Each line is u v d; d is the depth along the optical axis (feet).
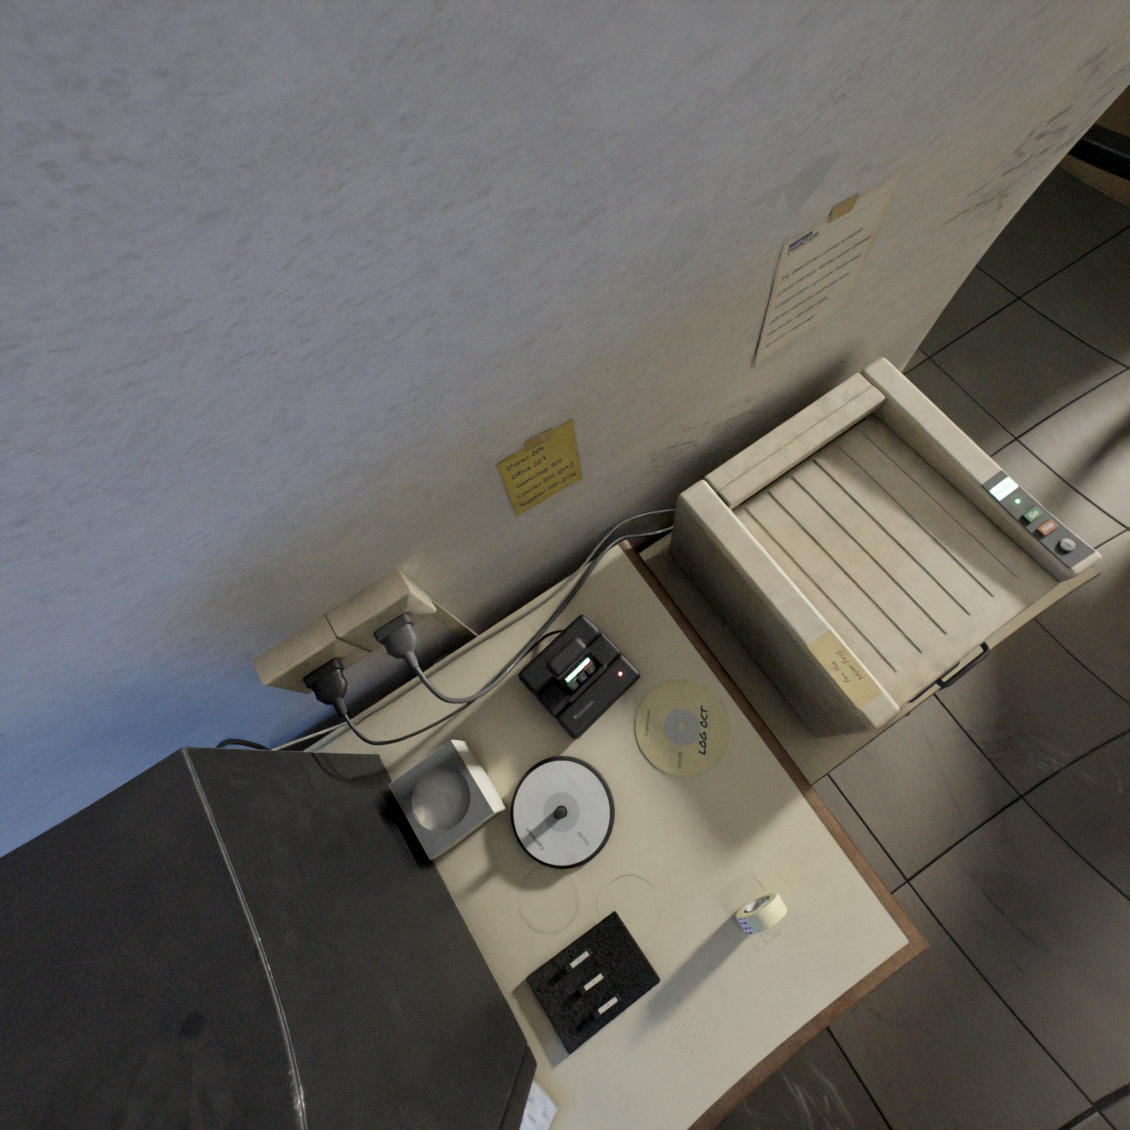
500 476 1.851
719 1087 2.089
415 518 1.770
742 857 2.303
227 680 1.914
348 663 2.108
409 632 2.006
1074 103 2.076
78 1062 1.236
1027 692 4.650
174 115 0.746
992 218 2.413
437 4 0.798
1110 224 5.859
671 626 2.607
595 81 0.985
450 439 1.556
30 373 0.879
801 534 2.550
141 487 1.123
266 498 1.346
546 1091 2.132
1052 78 1.873
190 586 1.437
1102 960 4.156
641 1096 2.102
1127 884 4.258
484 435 1.627
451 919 2.185
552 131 1.012
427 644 2.683
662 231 1.372
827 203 1.652
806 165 1.467
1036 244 5.899
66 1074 1.234
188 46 0.720
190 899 1.293
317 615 1.909
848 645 2.355
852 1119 3.997
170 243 0.830
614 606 2.659
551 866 2.341
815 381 2.780
